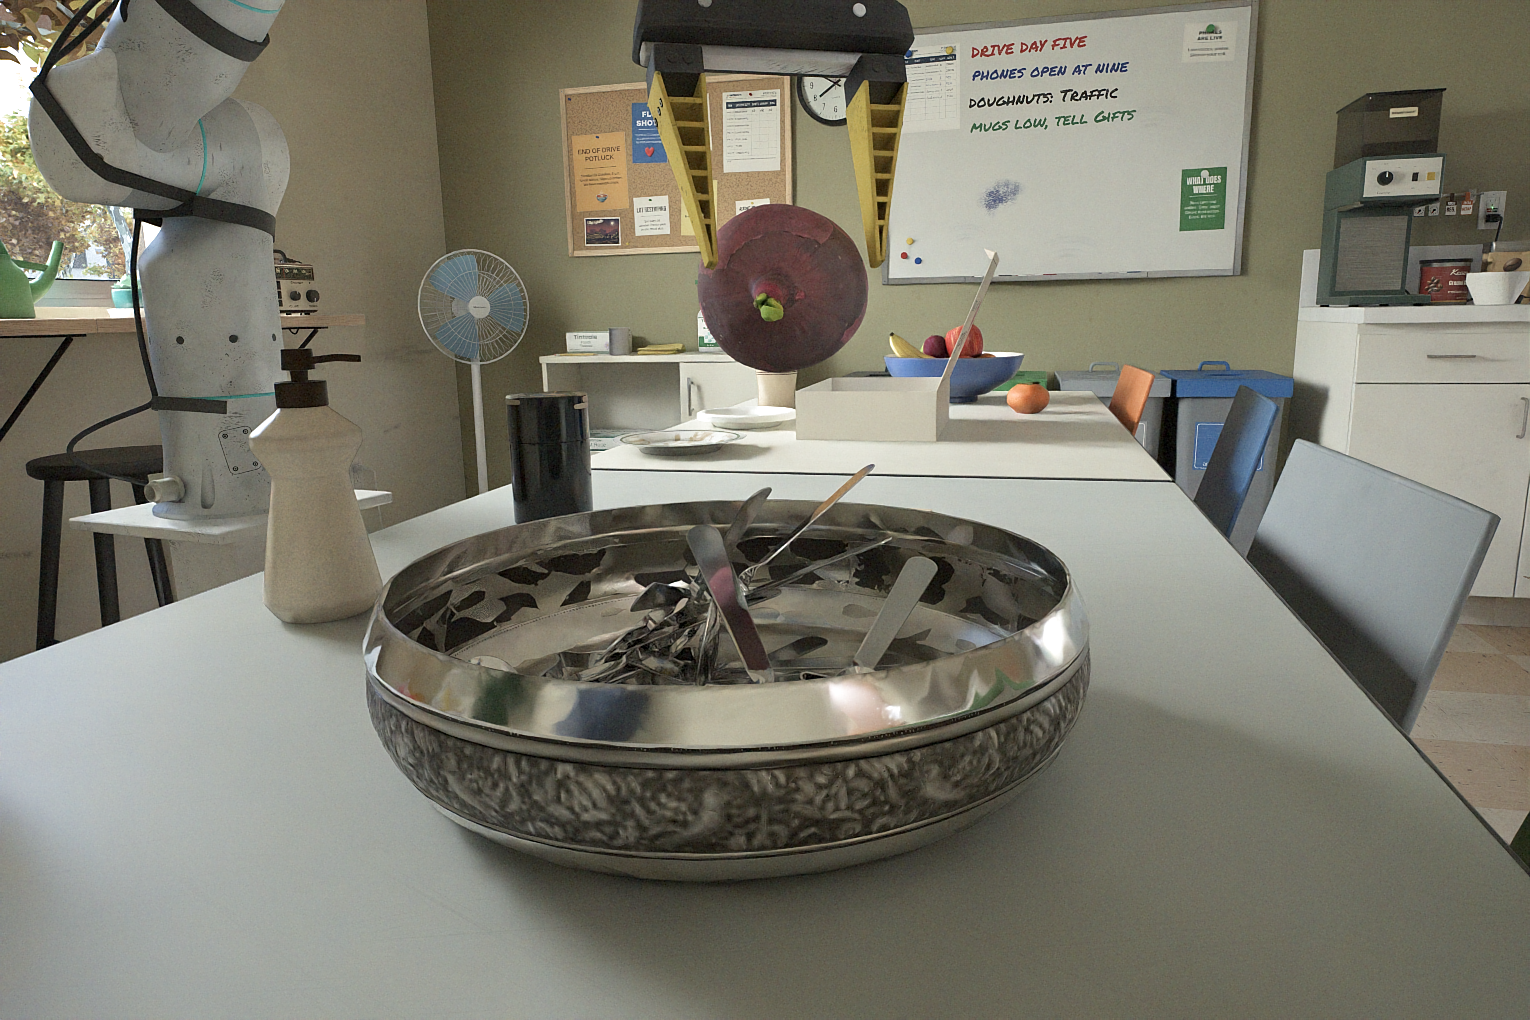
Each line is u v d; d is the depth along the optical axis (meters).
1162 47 3.167
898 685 0.307
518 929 0.309
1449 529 0.601
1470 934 0.296
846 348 3.624
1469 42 2.970
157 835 0.371
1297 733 0.437
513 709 0.308
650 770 0.297
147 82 0.842
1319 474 0.821
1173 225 3.261
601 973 0.288
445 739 0.325
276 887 0.335
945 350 2.005
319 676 0.534
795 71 0.420
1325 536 0.777
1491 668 2.471
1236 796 0.383
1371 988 0.274
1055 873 0.334
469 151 3.839
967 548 0.536
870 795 0.305
